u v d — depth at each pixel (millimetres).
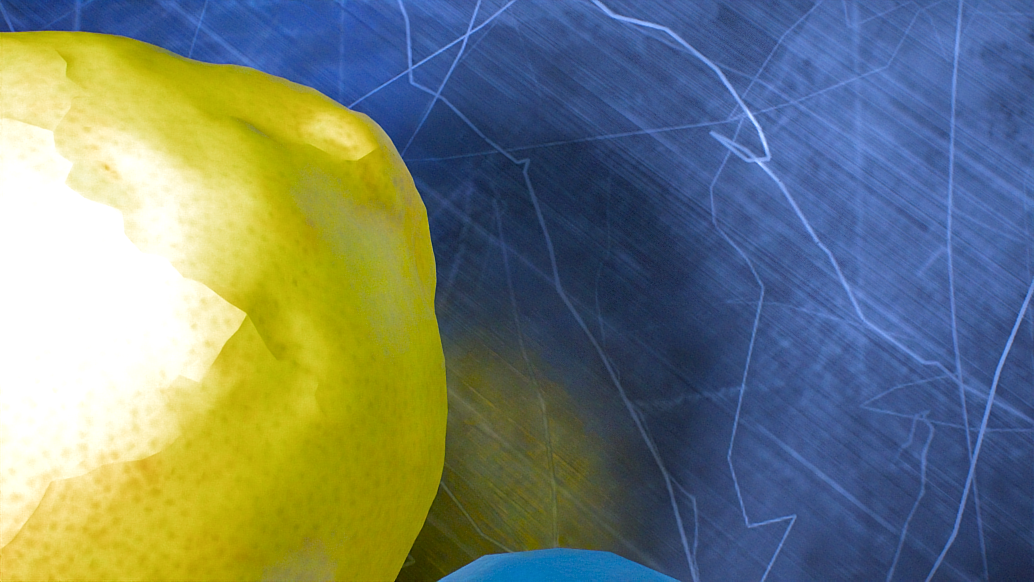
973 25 210
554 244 209
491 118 216
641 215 209
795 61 212
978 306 200
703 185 209
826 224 205
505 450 202
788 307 203
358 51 221
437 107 217
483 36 219
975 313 199
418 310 176
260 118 173
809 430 198
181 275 159
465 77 218
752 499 196
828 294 203
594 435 201
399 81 219
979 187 204
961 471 194
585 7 218
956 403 197
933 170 205
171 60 174
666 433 200
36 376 155
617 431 201
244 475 160
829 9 214
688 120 212
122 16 227
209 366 158
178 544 158
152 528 157
